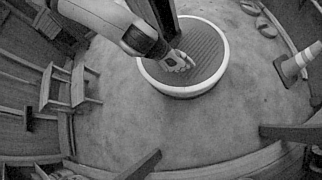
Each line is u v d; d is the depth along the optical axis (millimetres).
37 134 637
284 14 446
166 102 759
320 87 249
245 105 610
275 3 481
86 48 1156
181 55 311
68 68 1044
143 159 494
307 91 415
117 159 753
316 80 295
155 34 192
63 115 889
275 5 498
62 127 861
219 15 810
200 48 507
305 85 434
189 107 711
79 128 933
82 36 1071
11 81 382
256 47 659
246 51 679
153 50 237
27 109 528
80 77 738
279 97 532
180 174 420
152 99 790
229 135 600
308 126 149
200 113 684
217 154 591
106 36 172
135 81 862
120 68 936
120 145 773
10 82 368
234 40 723
